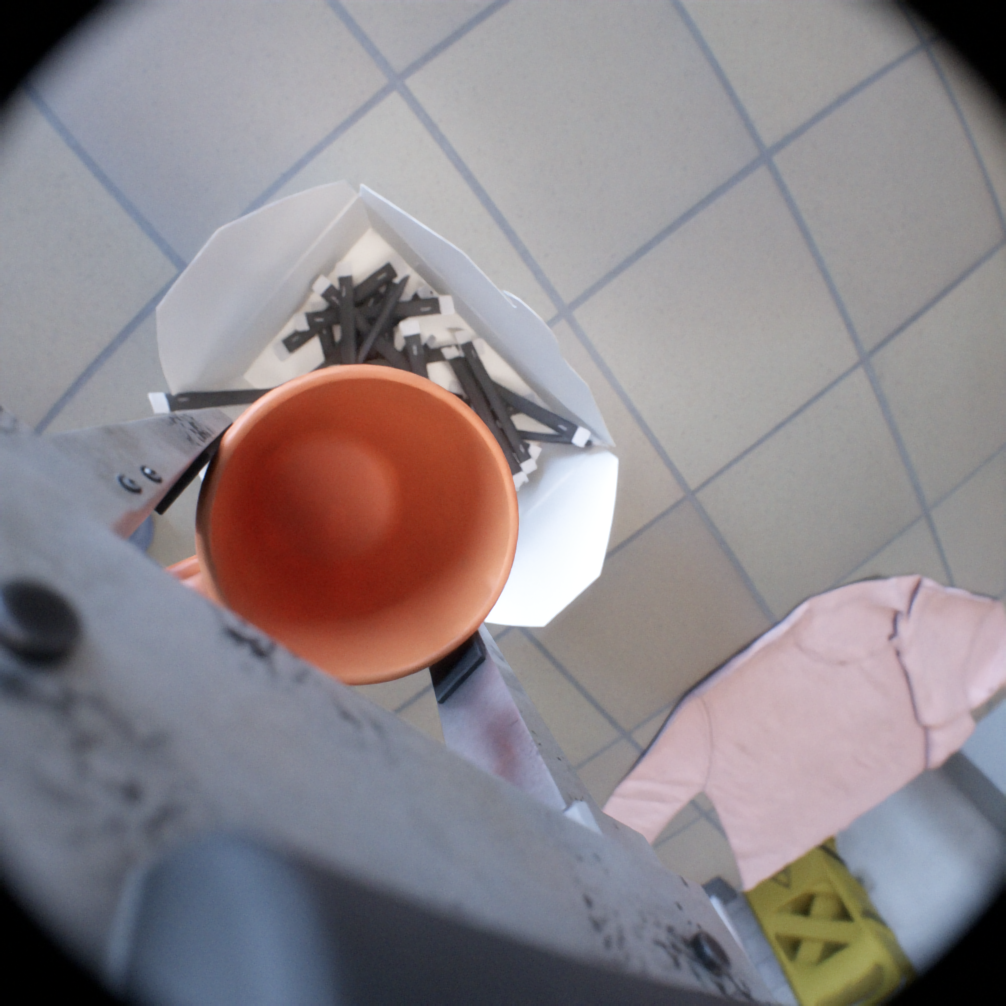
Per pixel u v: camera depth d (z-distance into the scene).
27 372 0.368
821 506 0.500
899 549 0.533
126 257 0.353
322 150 0.348
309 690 0.050
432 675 0.152
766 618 0.538
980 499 0.527
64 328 0.362
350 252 0.371
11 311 0.351
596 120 0.363
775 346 0.439
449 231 0.377
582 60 0.348
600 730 0.560
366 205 0.318
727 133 0.376
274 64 0.324
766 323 0.431
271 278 0.299
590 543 0.335
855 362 0.453
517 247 0.387
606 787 0.593
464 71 0.342
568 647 0.517
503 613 0.352
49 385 0.373
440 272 0.322
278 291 0.321
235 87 0.326
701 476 0.471
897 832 1.721
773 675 0.564
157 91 0.319
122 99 0.316
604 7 0.336
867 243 0.417
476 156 0.362
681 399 0.444
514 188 0.373
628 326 0.418
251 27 0.314
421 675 0.506
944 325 0.452
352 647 0.152
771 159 0.386
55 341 0.364
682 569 0.503
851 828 1.838
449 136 0.355
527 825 0.060
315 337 0.390
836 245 0.415
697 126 0.372
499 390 0.394
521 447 0.390
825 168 0.392
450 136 0.356
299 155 0.347
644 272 0.405
